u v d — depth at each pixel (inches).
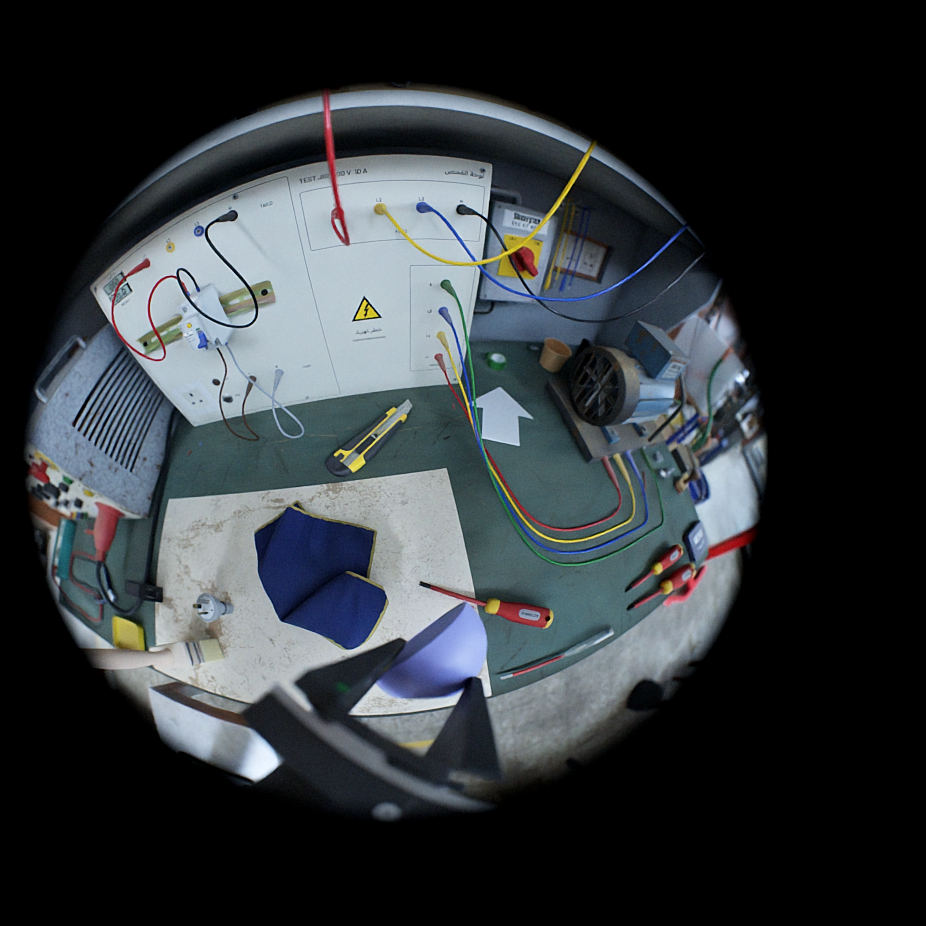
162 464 15.63
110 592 8.85
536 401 17.33
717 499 37.72
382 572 11.61
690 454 15.10
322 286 10.75
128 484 11.25
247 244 7.74
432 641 4.86
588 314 18.51
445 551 12.04
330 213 7.50
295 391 16.86
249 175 6.95
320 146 5.54
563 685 25.63
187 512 13.34
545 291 15.74
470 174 6.11
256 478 14.72
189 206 6.98
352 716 2.11
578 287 15.99
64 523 10.27
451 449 15.32
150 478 13.69
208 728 6.26
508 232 10.59
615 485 12.56
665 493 12.27
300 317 12.07
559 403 16.32
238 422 17.41
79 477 6.82
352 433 16.26
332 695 2.47
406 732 24.39
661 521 11.20
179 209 6.77
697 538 9.17
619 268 13.17
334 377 16.40
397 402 17.55
